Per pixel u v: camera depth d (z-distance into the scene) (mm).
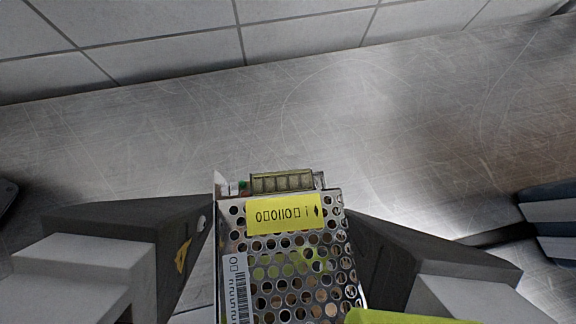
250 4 246
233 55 310
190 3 231
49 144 251
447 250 54
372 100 282
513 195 247
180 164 248
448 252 53
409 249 53
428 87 291
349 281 81
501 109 283
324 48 337
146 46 266
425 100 284
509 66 306
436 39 318
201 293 208
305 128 266
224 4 240
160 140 256
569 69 307
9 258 213
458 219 237
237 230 85
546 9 368
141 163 247
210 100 275
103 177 240
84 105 268
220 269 81
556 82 299
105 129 259
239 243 84
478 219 237
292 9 264
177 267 61
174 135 259
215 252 83
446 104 283
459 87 292
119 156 249
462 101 285
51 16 213
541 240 227
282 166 250
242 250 106
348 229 87
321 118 271
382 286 63
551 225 218
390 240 61
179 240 61
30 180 237
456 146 264
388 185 246
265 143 259
